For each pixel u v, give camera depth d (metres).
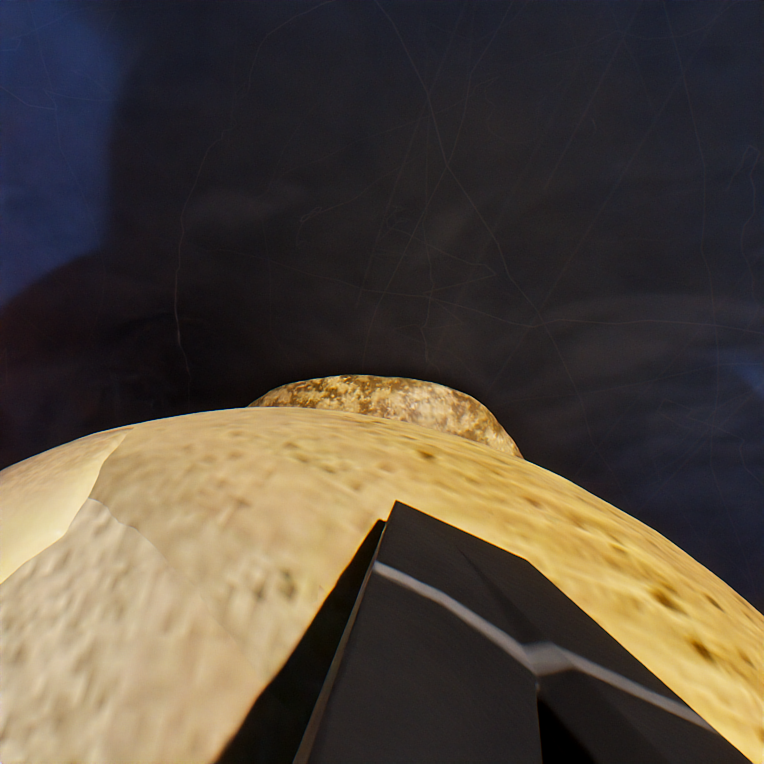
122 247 0.117
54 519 0.072
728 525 0.119
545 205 0.099
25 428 0.144
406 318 0.112
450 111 0.095
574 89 0.090
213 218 0.111
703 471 0.115
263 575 0.062
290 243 0.110
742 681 0.062
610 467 0.118
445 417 0.112
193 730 0.054
